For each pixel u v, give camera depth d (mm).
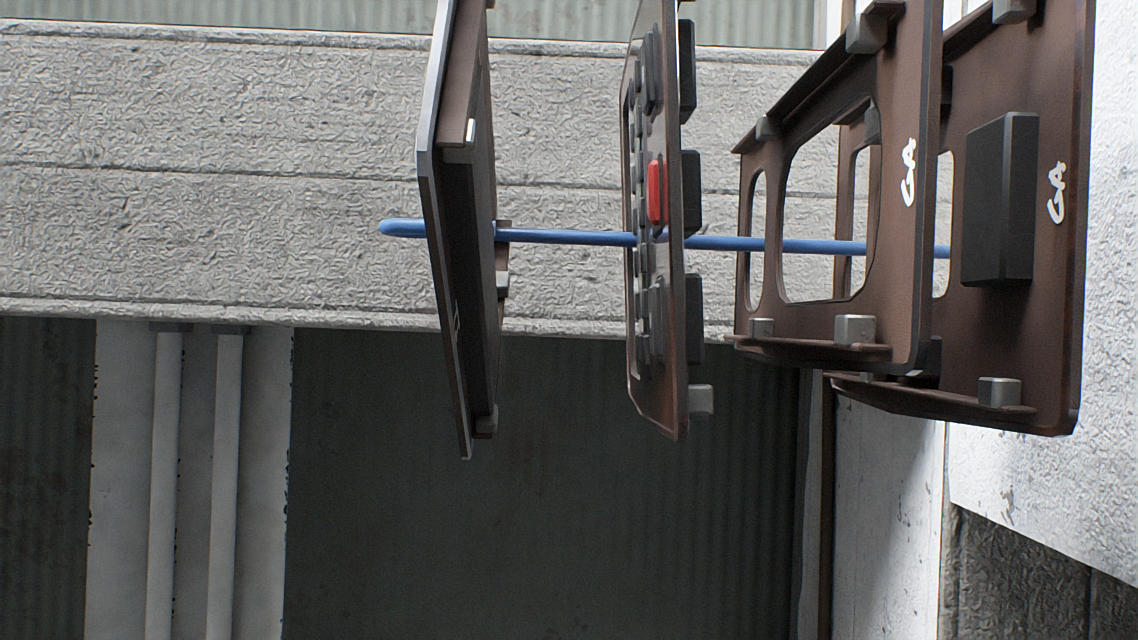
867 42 334
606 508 1220
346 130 747
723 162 747
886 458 883
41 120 747
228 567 959
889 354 328
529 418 1216
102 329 955
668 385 376
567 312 747
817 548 1108
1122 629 747
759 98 747
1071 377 331
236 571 985
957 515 747
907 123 319
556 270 747
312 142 747
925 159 301
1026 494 619
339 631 1209
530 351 1217
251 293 747
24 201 747
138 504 974
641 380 515
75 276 747
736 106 747
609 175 747
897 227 325
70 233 747
